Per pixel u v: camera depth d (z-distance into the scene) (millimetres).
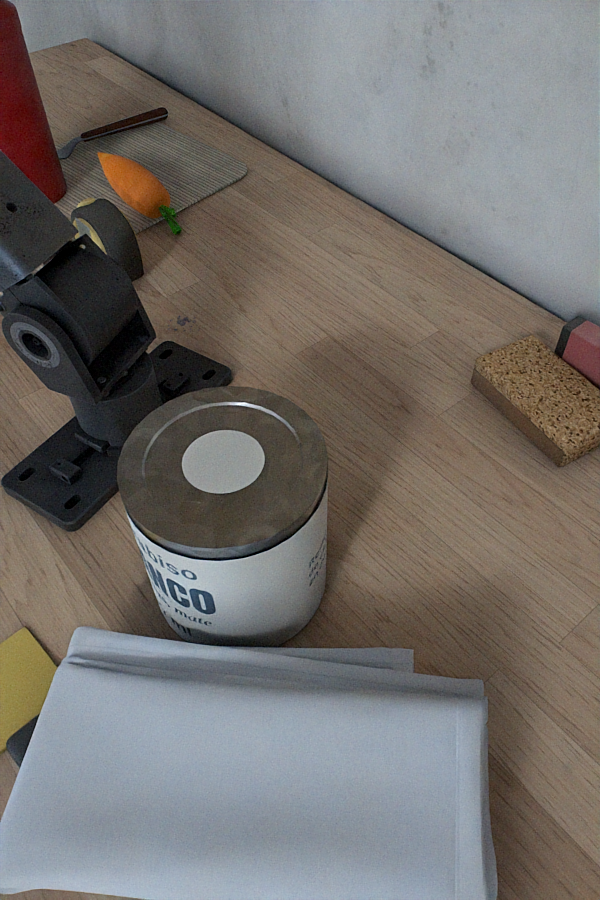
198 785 339
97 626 452
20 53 675
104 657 399
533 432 544
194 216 771
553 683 426
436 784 322
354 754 335
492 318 654
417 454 546
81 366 462
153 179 742
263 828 319
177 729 355
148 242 738
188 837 320
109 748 356
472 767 320
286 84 812
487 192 663
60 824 333
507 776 391
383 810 318
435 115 666
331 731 342
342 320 653
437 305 667
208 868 309
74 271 458
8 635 448
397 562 482
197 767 344
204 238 743
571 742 403
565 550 488
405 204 757
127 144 872
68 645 443
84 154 856
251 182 819
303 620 436
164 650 396
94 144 873
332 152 808
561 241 626
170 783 341
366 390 592
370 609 459
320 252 725
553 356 576
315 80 771
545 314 658
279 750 342
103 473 521
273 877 304
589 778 391
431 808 316
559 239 626
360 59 704
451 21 602
